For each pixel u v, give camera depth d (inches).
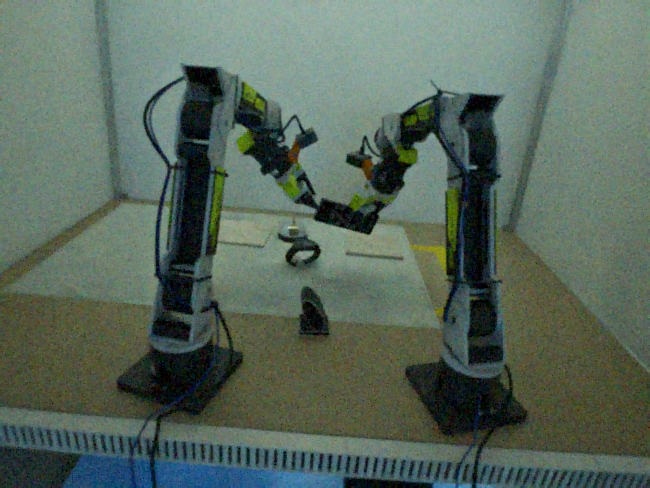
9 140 37.75
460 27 49.92
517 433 26.05
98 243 45.20
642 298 34.03
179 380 26.48
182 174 26.70
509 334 35.83
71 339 30.74
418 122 31.04
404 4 49.17
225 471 53.49
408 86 52.52
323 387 28.44
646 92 35.31
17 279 37.40
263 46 51.21
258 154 36.70
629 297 35.51
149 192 58.35
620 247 37.13
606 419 27.64
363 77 52.26
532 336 35.82
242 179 57.38
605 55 41.20
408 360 31.71
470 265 28.04
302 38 50.78
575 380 31.02
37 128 41.34
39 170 42.20
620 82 38.72
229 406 26.27
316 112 53.93
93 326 32.33
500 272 46.64
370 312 37.21
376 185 38.59
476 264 28.14
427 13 49.46
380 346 32.99
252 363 30.05
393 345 33.23
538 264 49.39
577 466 24.25
